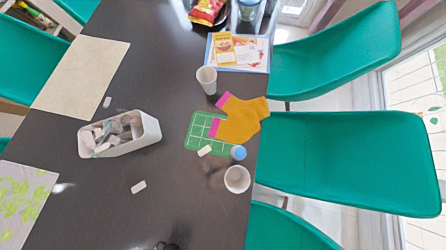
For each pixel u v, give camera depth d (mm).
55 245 404
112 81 556
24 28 610
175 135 493
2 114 1319
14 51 607
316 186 645
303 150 759
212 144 481
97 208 430
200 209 428
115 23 642
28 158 474
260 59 571
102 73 565
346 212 1075
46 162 470
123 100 532
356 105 1282
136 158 472
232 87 545
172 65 576
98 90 544
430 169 356
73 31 1261
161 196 438
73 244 404
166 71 568
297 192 605
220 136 485
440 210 330
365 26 603
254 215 680
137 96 537
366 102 1189
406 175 392
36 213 426
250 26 632
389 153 438
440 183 702
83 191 444
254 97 533
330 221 1059
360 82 1290
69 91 543
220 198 436
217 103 523
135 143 413
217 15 619
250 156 471
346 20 659
